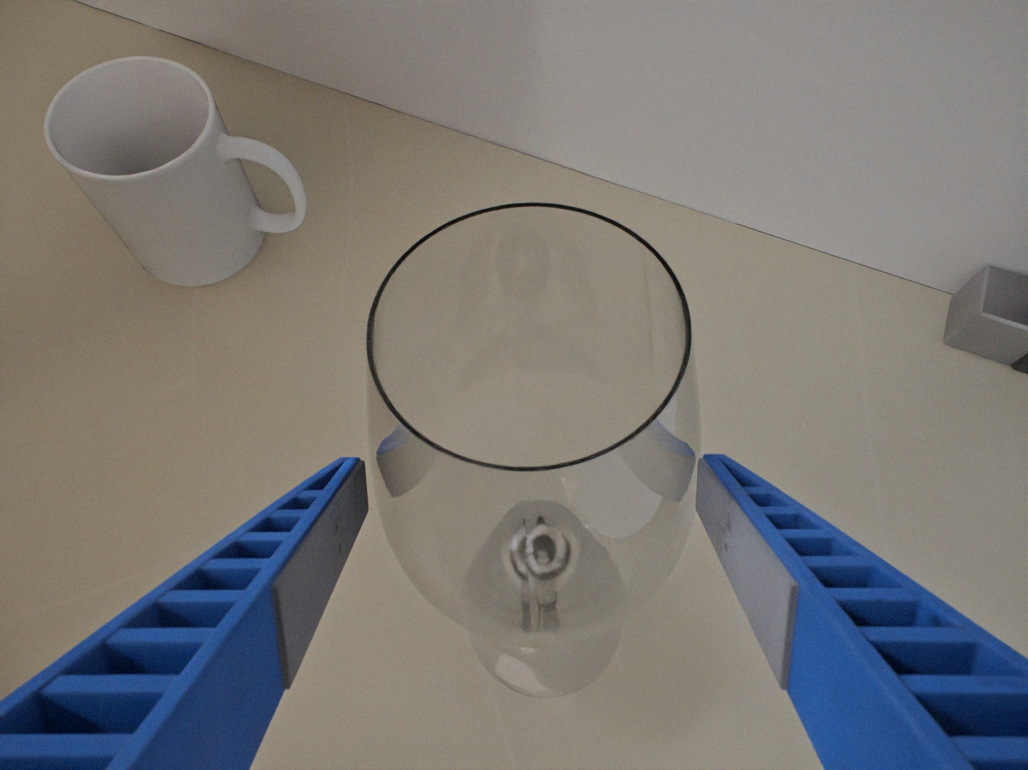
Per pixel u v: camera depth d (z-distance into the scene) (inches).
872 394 16.48
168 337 16.59
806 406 16.31
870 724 2.98
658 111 16.24
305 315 16.92
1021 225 15.25
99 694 2.95
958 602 14.64
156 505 15.00
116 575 14.41
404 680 13.76
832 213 16.86
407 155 18.94
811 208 16.96
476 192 18.51
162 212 14.65
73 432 15.60
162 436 15.61
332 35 18.09
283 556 4.10
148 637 3.33
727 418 16.14
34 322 16.65
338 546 5.03
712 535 5.35
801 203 16.95
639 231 18.15
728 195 17.59
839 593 3.61
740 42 14.10
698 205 18.26
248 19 18.76
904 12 12.52
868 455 15.87
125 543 14.67
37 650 13.82
